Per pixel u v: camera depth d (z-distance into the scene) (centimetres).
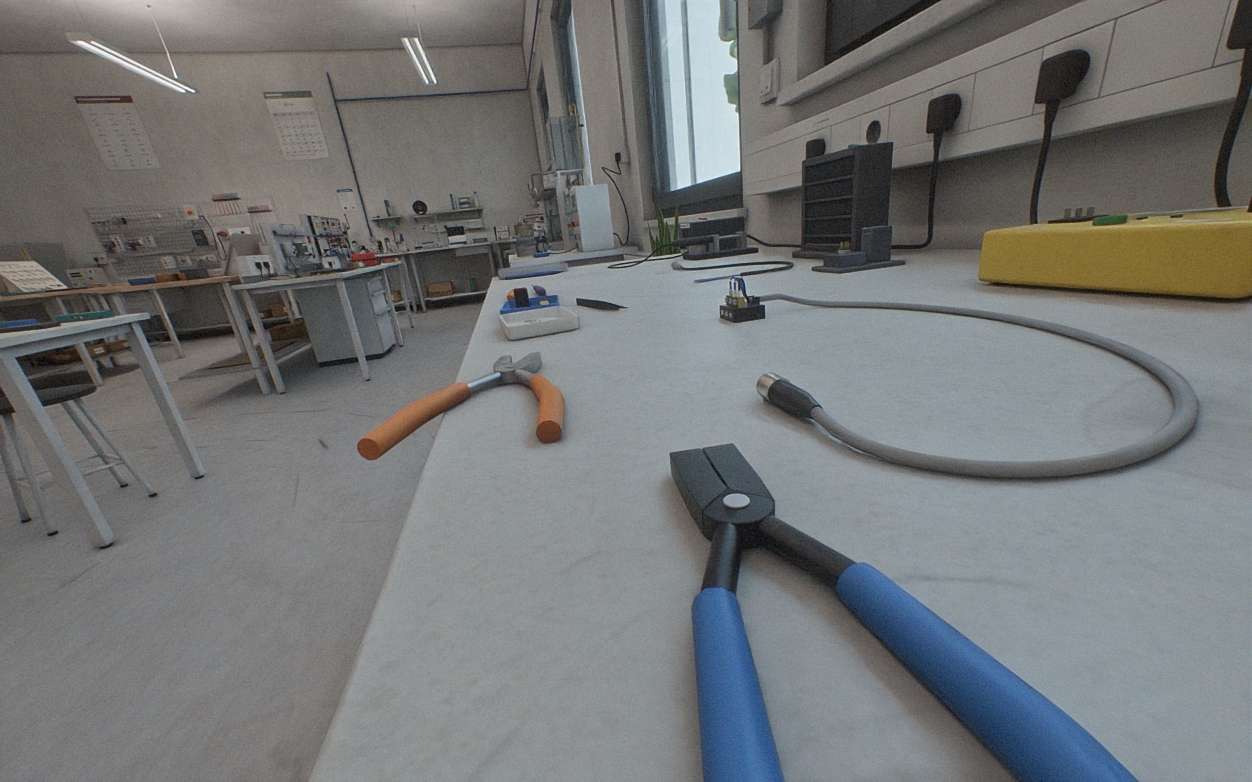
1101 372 23.7
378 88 710.0
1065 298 38.9
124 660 125.8
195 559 165.8
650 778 8.6
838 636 10.9
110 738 105.3
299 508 191.9
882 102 84.6
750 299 44.9
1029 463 15.8
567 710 9.9
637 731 9.4
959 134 72.0
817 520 15.0
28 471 189.8
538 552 15.1
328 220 510.3
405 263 723.0
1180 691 9.2
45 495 232.4
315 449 250.6
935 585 12.0
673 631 11.6
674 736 9.2
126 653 128.1
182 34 609.4
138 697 114.3
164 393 217.4
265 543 170.2
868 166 76.9
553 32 452.7
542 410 24.1
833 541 14.0
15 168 658.6
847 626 11.2
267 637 127.0
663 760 8.8
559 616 12.4
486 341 48.1
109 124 663.1
